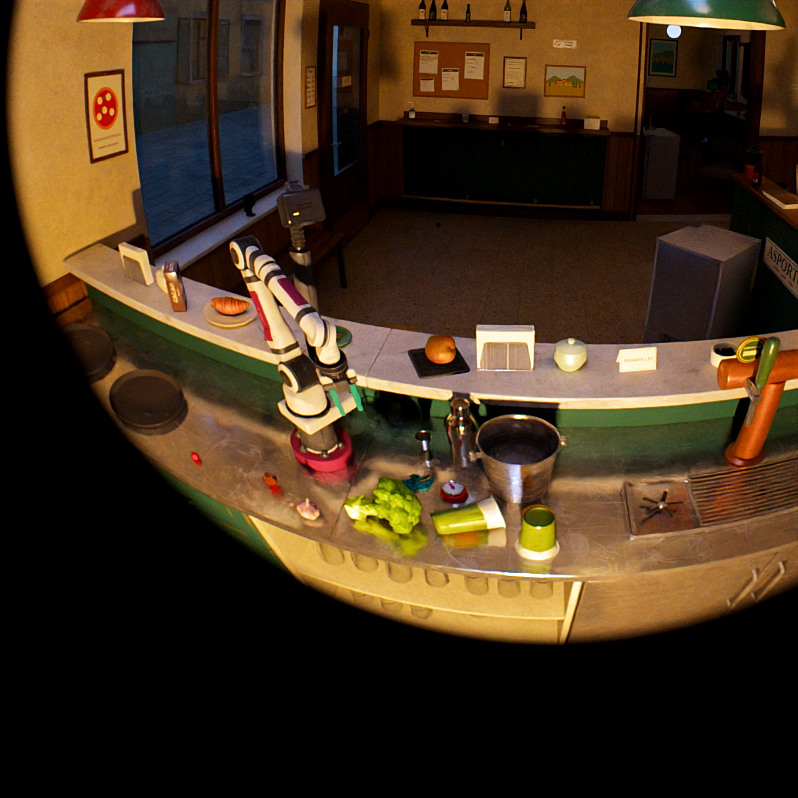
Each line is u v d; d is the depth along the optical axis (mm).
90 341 926
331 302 3297
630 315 3502
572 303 3687
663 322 2818
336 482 831
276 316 911
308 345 986
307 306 854
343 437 968
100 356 888
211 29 2552
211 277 2251
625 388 1114
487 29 5467
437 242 4751
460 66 5492
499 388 1099
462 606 721
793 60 5508
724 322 2646
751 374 938
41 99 1037
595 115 5561
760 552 635
